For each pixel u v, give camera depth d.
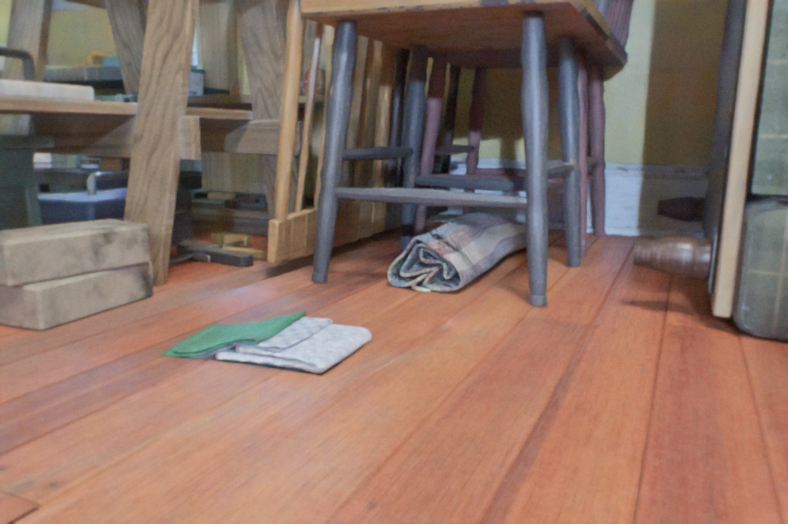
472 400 0.621
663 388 0.659
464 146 1.670
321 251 1.078
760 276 0.803
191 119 1.046
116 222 0.949
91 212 1.214
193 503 0.442
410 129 1.341
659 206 1.545
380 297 1.004
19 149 1.032
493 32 1.124
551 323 0.881
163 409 0.589
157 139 1.063
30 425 0.553
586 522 0.428
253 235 1.577
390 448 0.523
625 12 1.493
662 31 1.609
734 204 0.823
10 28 1.221
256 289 1.041
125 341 0.775
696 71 1.593
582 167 1.336
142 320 0.861
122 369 0.685
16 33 1.214
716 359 0.749
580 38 1.175
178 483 0.466
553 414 0.593
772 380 0.686
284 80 1.052
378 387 0.648
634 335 0.834
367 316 0.898
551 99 1.743
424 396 0.628
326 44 1.419
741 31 0.812
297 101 1.062
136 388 0.635
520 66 1.670
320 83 1.469
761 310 0.807
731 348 0.789
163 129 1.059
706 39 1.573
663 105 1.635
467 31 1.118
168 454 0.507
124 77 1.475
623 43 1.568
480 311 0.934
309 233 1.198
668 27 1.602
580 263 1.258
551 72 1.732
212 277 1.119
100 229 0.881
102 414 0.576
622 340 0.813
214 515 0.428
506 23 1.031
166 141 1.055
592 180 1.634
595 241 1.578
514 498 0.455
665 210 1.539
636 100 1.659
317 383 0.656
